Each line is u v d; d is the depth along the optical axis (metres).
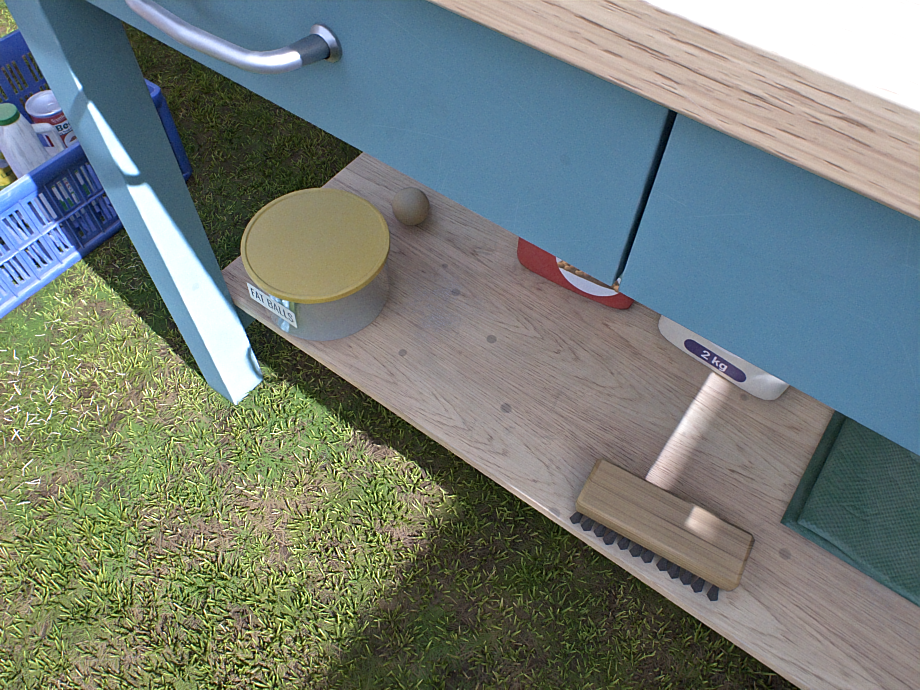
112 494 1.025
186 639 0.921
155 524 1.003
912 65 0.207
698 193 0.302
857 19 0.219
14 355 1.141
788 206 0.280
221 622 0.929
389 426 1.095
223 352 1.006
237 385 1.080
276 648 0.918
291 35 0.394
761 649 0.735
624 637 0.936
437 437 0.861
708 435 0.868
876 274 0.277
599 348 0.934
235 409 1.103
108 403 1.104
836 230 0.274
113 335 1.174
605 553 0.795
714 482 0.835
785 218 0.284
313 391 1.124
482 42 0.316
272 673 0.891
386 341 0.932
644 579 0.779
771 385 0.865
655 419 0.879
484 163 0.371
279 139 1.442
